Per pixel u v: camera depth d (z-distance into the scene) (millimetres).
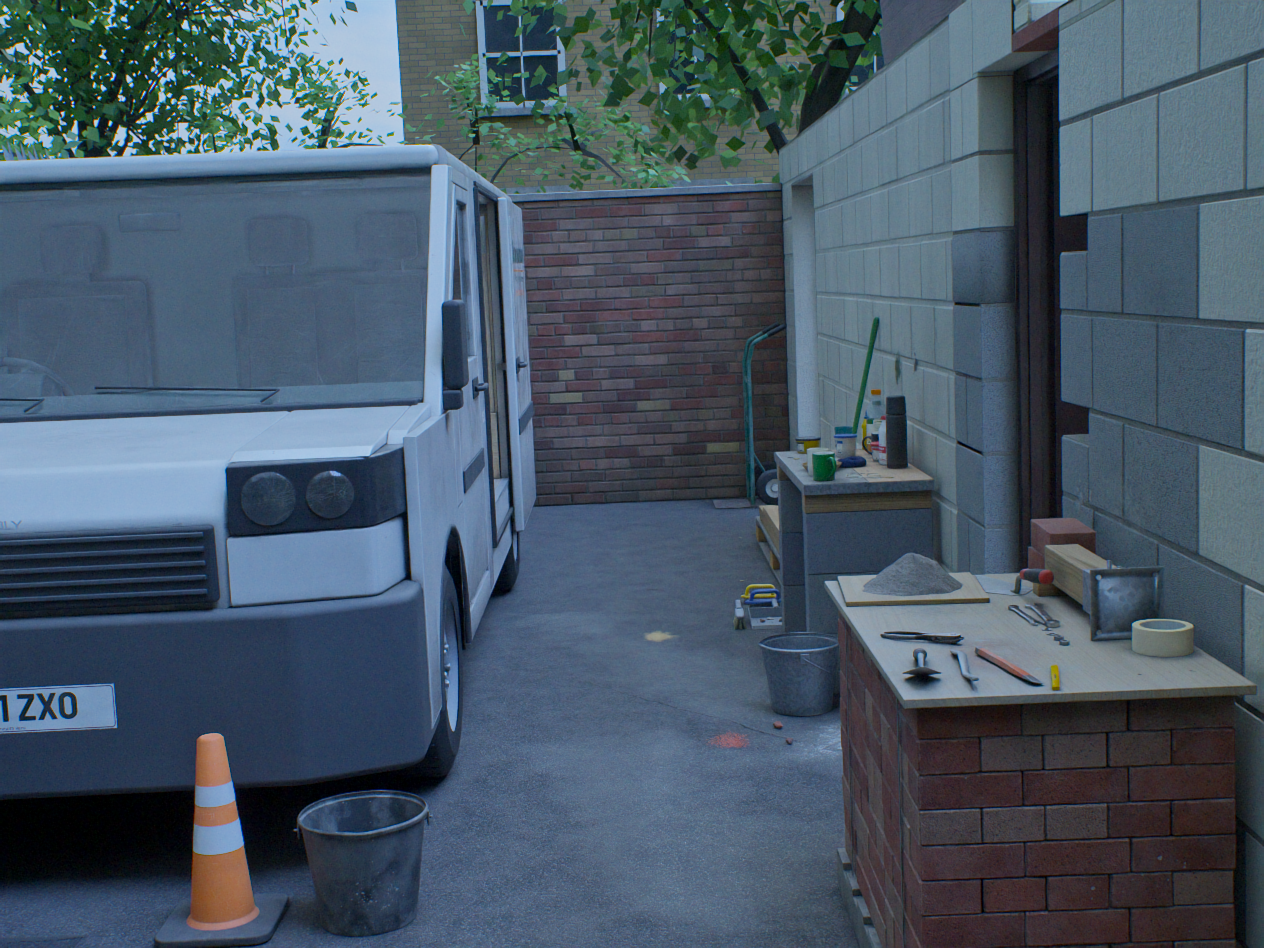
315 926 3814
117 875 4217
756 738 5188
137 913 3952
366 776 4961
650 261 10531
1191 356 3078
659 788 4730
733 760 4970
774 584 7713
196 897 3789
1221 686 2762
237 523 3939
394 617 4039
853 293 7483
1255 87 2725
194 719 3963
